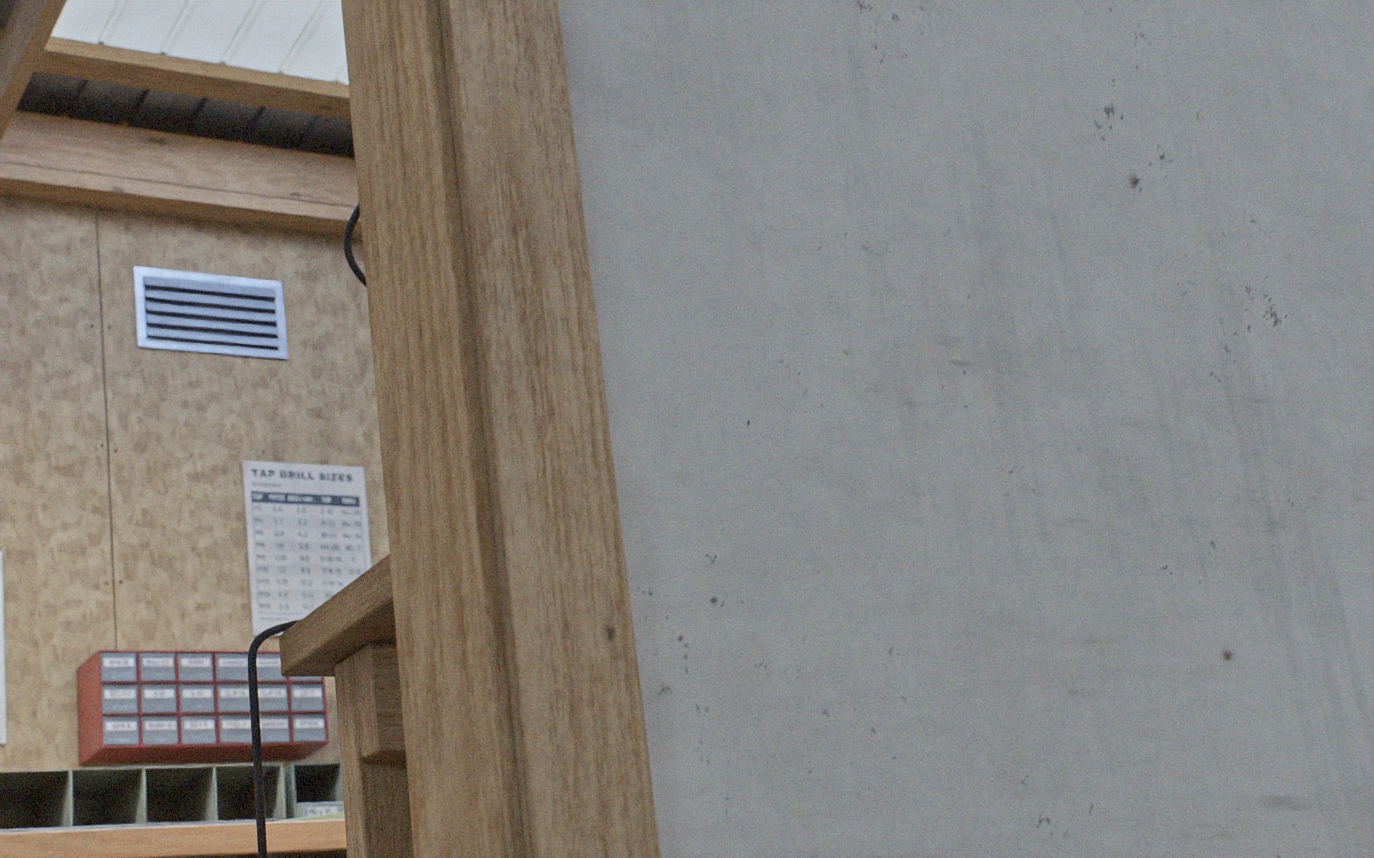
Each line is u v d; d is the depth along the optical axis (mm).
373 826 1736
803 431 1145
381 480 5356
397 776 1761
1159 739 1197
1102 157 1331
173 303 5230
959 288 1236
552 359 1065
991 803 1125
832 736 1090
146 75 5080
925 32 1290
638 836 1002
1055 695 1171
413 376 1099
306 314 5406
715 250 1156
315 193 5442
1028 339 1249
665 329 1122
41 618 4827
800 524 1124
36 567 4859
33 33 4637
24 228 5113
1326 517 1323
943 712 1130
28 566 4851
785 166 1201
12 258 5073
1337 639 1292
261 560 5118
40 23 4609
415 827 1065
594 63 1157
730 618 1082
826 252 1195
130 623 4921
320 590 5167
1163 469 1269
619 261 1122
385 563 1650
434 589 1062
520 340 1060
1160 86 1379
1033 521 1205
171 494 5072
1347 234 1422
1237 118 1406
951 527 1174
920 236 1234
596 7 1170
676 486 1093
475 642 1020
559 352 1069
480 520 1029
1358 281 1411
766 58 1220
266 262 5399
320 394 5351
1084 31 1360
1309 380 1357
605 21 1170
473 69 1100
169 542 5030
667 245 1141
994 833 1120
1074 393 1253
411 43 1123
